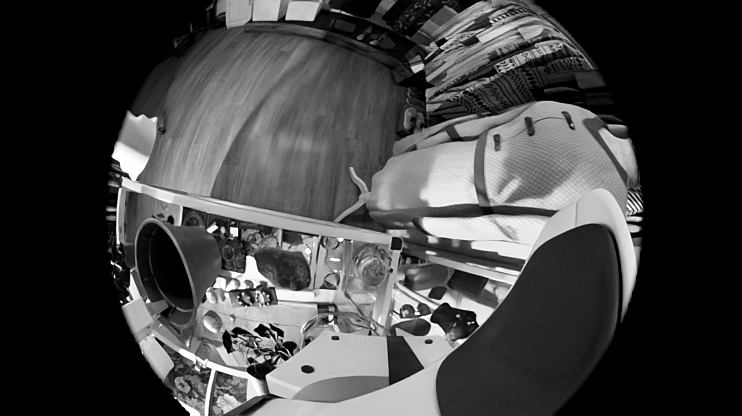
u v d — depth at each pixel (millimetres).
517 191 235
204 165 767
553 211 171
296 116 1078
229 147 859
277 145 1035
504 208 283
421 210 499
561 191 144
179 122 545
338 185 1255
